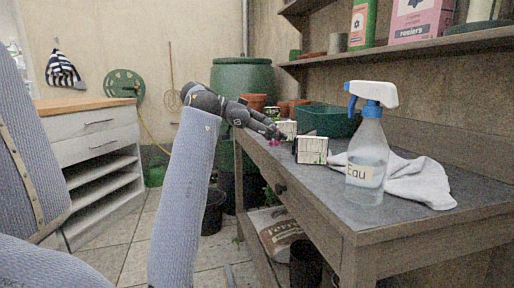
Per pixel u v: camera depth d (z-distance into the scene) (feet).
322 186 1.702
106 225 5.872
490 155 1.819
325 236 1.624
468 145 1.960
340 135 3.028
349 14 3.652
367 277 1.342
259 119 2.388
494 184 1.730
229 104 2.173
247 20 8.411
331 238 1.551
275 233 4.065
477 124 2.122
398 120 2.604
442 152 2.169
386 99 1.294
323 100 4.539
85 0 7.256
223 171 6.460
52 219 1.855
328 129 2.955
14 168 1.587
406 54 2.349
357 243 1.219
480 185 1.714
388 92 1.280
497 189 1.652
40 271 1.025
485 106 2.055
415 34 2.034
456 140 2.046
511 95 1.884
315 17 4.600
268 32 7.244
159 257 1.348
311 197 1.638
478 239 1.640
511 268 1.794
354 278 1.335
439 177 1.616
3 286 0.932
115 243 5.389
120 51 7.820
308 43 4.788
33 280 0.992
